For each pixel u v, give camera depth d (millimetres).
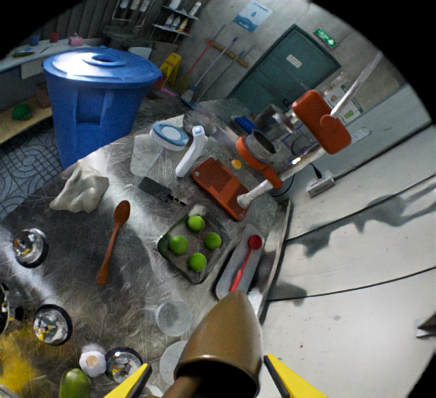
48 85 448
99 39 839
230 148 729
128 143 447
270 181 453
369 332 164
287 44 1128
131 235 372
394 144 279
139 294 340
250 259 526
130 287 335
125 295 325
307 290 349
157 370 296
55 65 383
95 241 328
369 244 264
